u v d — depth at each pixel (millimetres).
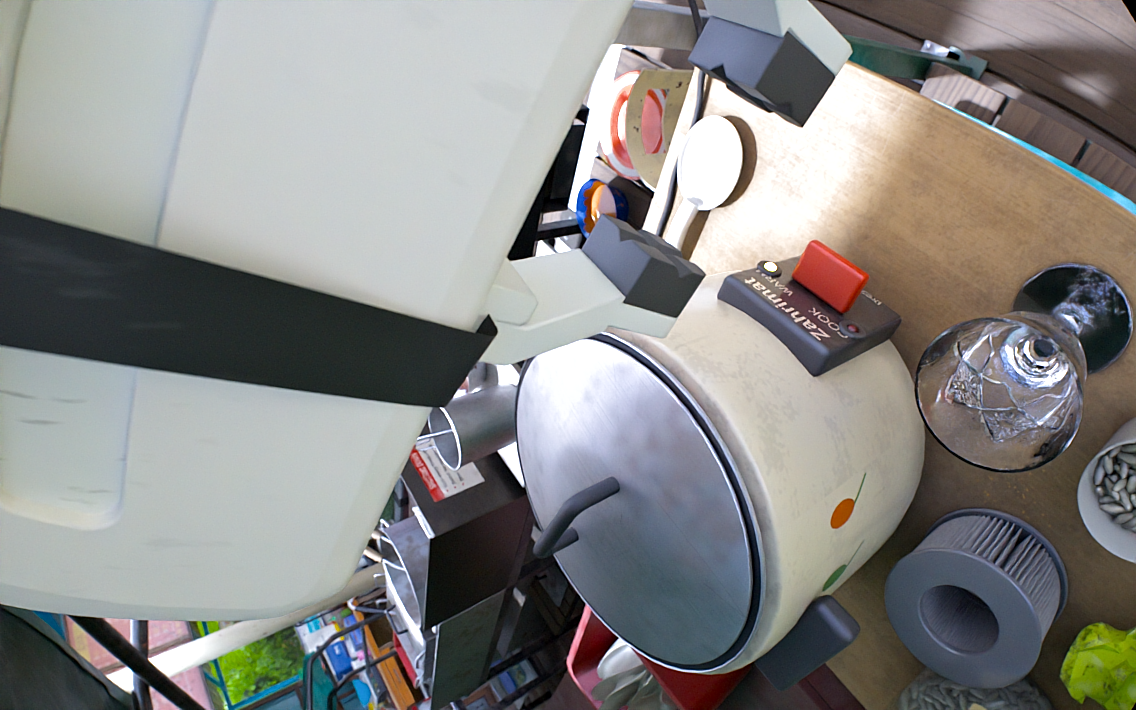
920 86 799
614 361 340
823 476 308
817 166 423
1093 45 596
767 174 460
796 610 311
